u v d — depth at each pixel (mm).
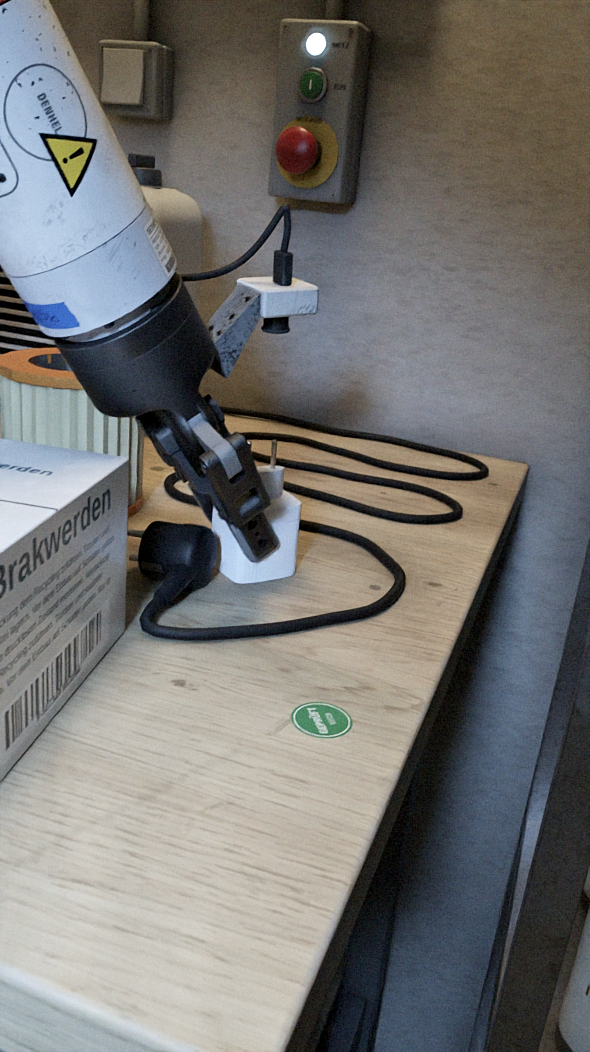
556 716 878
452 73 773
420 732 418
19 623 338
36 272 397
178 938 282
